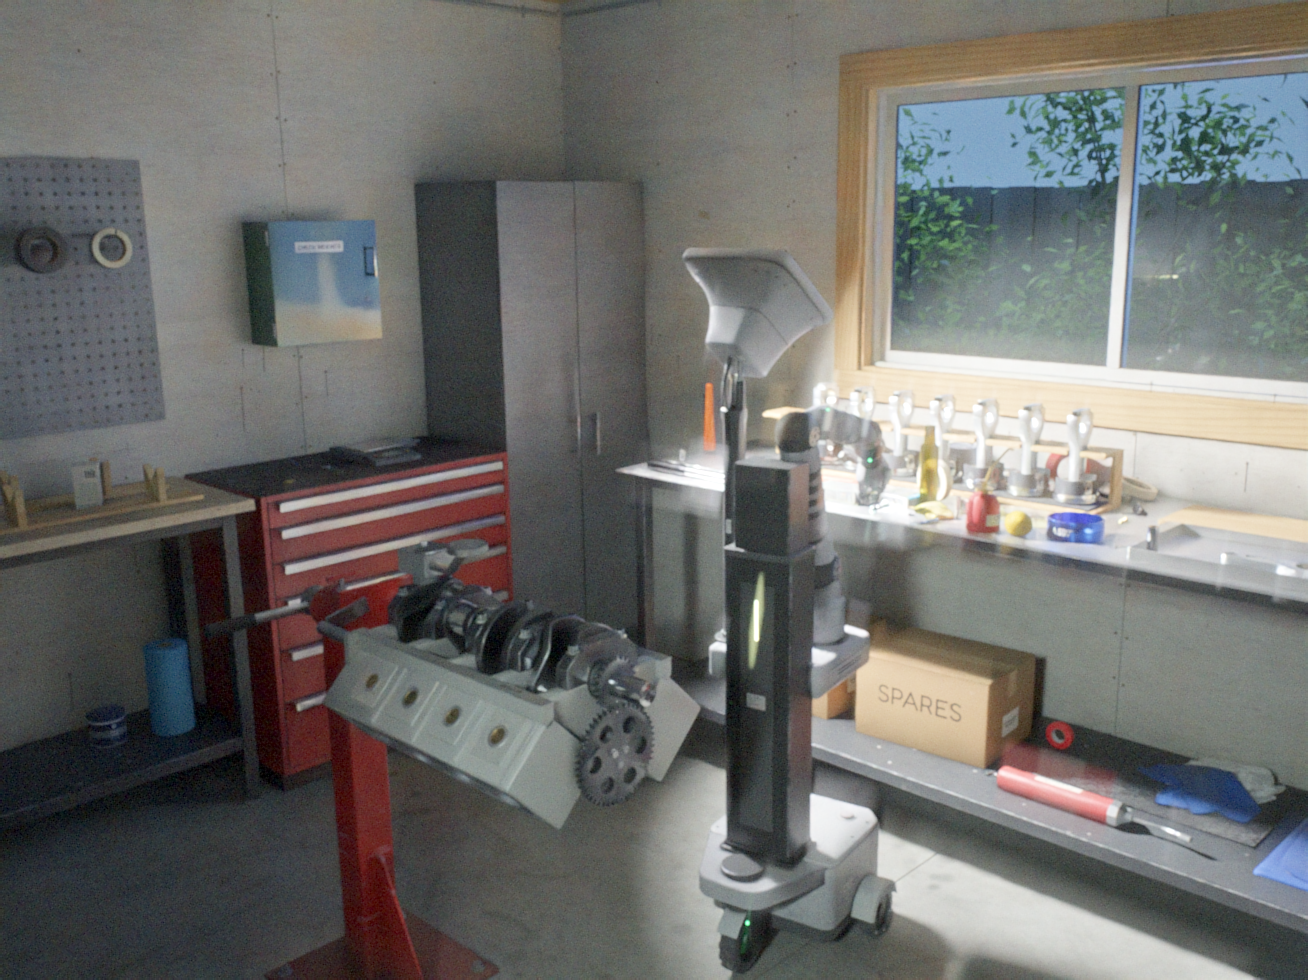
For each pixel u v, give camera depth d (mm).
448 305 4282
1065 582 3616
